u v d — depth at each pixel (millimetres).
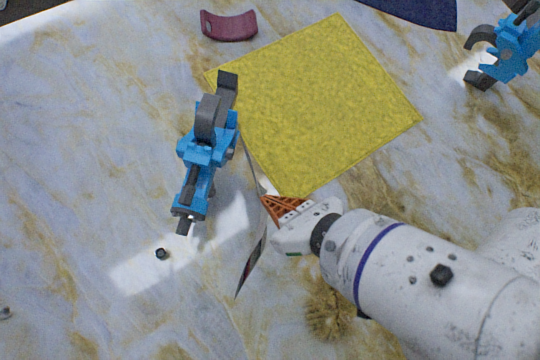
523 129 977
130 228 778
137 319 725
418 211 867
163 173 824
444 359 272
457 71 1012
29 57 875
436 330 272
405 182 887
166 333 723
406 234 330
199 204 639
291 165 862
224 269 774
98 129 839
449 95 983
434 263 294
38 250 743
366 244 337
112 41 915
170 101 882
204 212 649
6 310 684
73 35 907
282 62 949
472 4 1098
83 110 849
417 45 1024
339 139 898
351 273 338
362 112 930
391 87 964
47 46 889
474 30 884
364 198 862
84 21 923
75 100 854
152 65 907
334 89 942
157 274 755
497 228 444
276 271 785
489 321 249
